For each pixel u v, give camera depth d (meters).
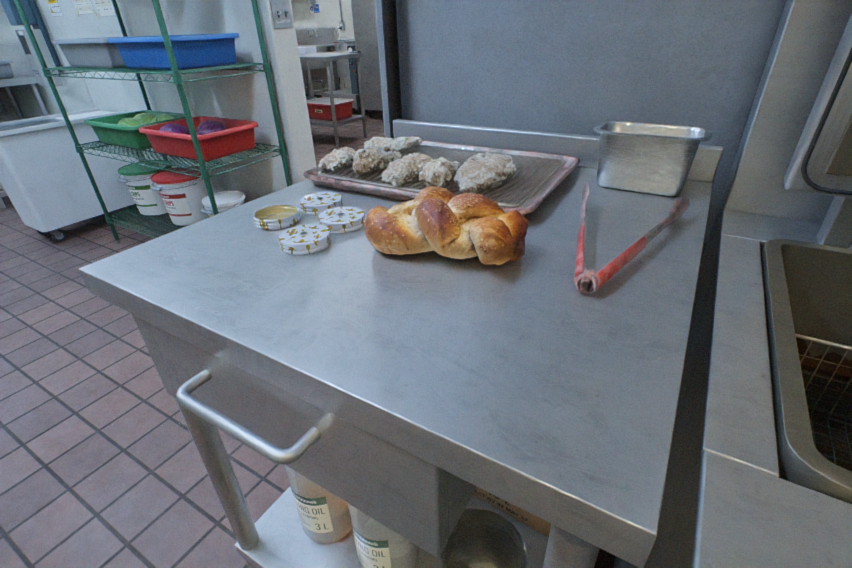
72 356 1.866
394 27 1.043
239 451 1.419
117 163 3.046
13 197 2.780
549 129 0.994
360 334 0.442
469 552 0.851
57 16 2.970
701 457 0.345
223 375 0.509
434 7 1.006
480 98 1.045
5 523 1.234
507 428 0.334
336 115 4.879
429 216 0.537
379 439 0.391
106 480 1.343
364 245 0.619
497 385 0.374
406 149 0.942
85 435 1.496
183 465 1.380
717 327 0.481
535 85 0.968
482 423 0.339
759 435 0.358
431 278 0.534
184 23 2.370
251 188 2.709
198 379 0.516
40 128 2.633
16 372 1.789
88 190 2.940
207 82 2.486
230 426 0.452
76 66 2.351
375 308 0.481
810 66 0.634
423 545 0.438
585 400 0.356
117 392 1.670
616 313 0.459
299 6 6.993
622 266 0.517
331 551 0.925
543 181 0.766
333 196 0.754
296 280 0.540
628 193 0.764
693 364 0.562
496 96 1.023
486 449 0.319
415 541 0.444
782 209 0.726
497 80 1.005
